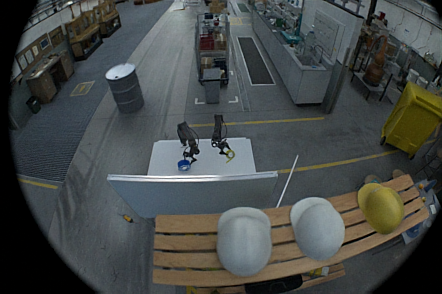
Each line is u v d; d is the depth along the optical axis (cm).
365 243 69.3
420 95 243.2
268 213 85.4
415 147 279.6
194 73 506.0
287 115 394.0
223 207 159.5
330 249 63.0
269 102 423.4
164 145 240.8
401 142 295.3
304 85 377.4
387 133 322.1
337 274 145.9
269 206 255.0
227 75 448.6
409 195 84.4
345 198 89.0
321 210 73.9
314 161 311.1
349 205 85.8
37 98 391.3
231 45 646.2
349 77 522.7
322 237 65.0
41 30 388.3
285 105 417.3
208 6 1117.6
